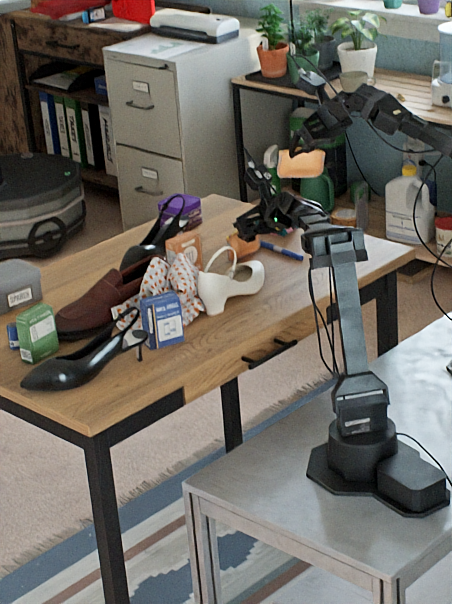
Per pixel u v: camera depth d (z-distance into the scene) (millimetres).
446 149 2642
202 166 4865
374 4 4740
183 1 5372
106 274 2732
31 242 4937
